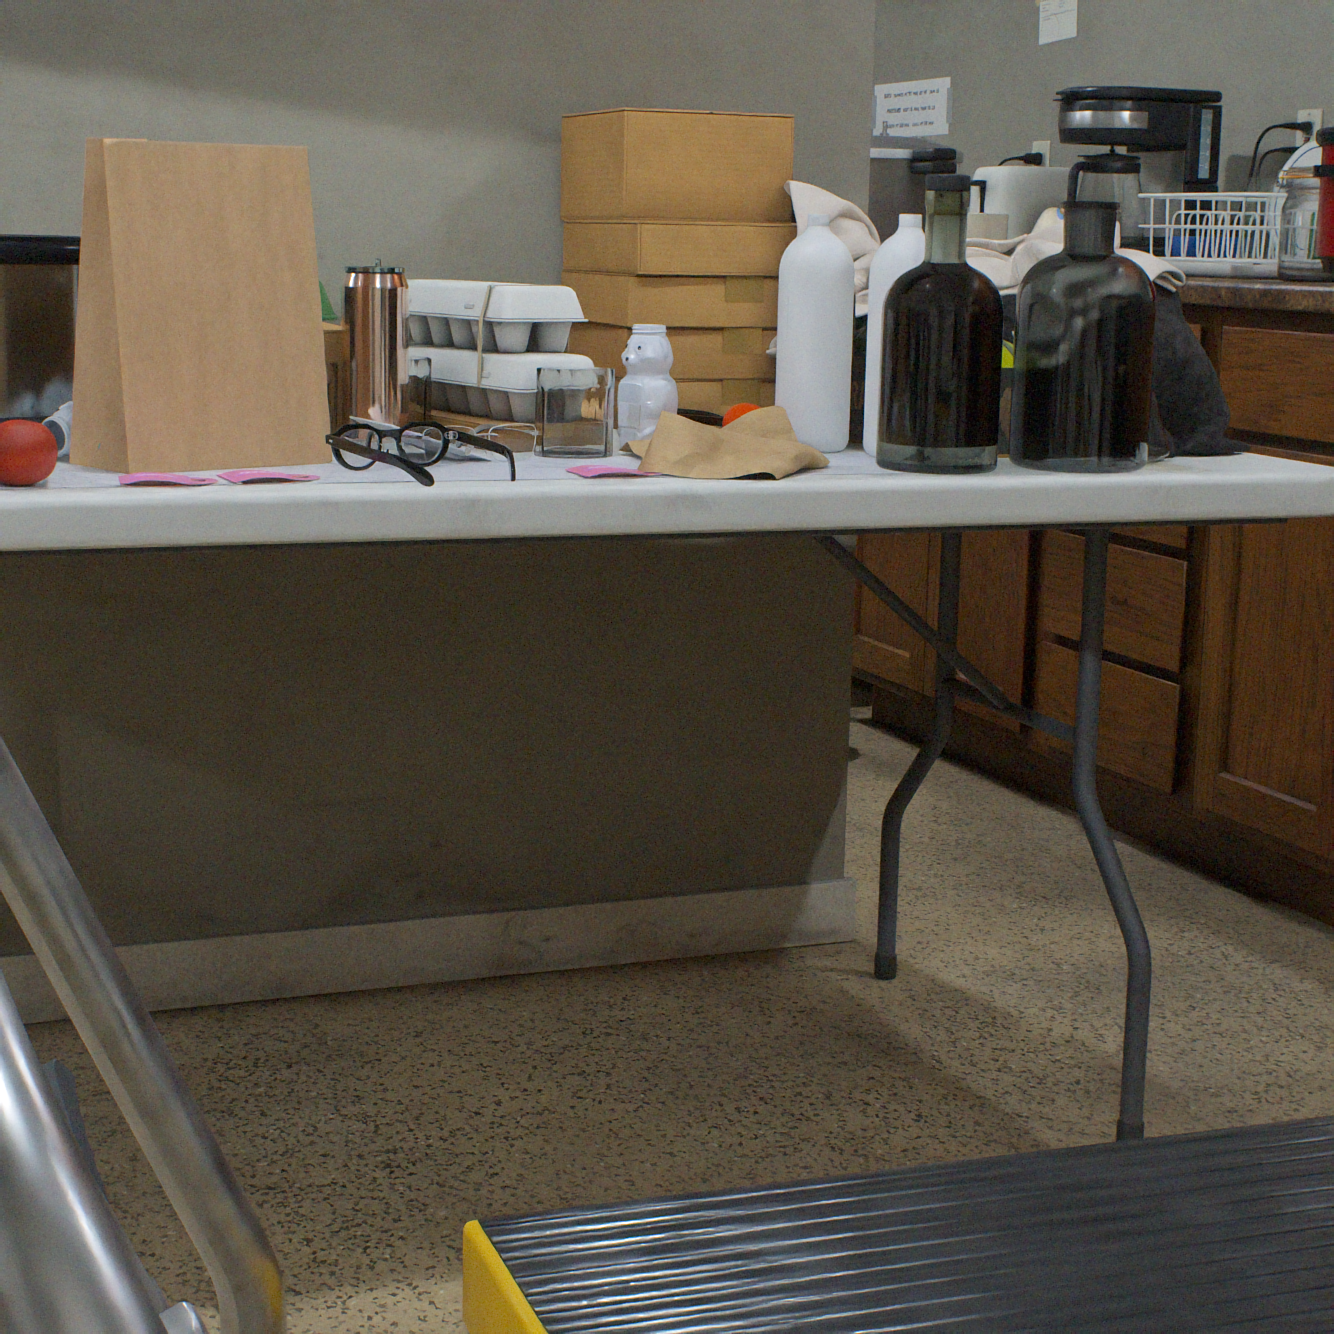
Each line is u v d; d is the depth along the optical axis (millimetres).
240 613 2837
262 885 2906
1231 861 3554
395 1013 2883
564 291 2448
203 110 2718
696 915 3119
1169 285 2505
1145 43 4616
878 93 5699
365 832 2944
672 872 3111
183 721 2834
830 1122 2558
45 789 2787
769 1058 2753
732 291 2667
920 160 4710
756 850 3151
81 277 2141
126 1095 696
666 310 2644
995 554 4027
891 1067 2732
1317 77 4119
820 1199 799
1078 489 2252
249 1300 718
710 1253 756
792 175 2727
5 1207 302
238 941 2893
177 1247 2212
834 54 2994
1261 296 3249
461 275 2865
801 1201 797
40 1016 2818
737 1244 762
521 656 2979
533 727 3002
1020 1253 761
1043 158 4986
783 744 3138
